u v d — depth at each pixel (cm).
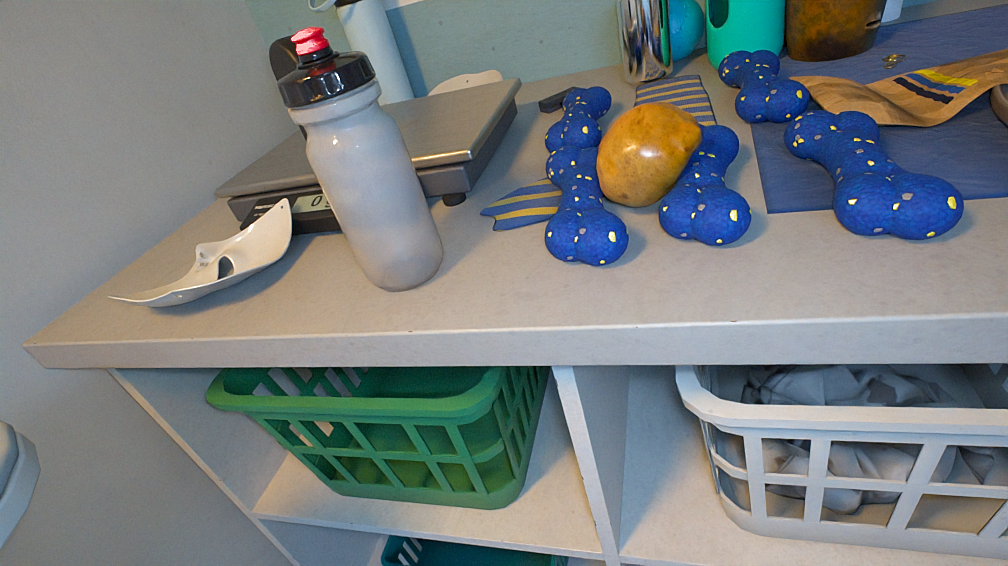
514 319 37.2
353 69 34.8
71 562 61.9
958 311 28.0
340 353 42.7
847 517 56.8
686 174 40.9
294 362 45.1
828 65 60.5
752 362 33.0
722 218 35.6
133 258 71.0
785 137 44.3
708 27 66.0
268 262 54.1
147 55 74.6
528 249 44.5
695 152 43.2
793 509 58.9
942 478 53.4
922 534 50.2
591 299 36.8
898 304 29.4
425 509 71.5
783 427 41.6
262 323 45.8
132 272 63.8
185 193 79.1
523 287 40.1
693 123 39.9
